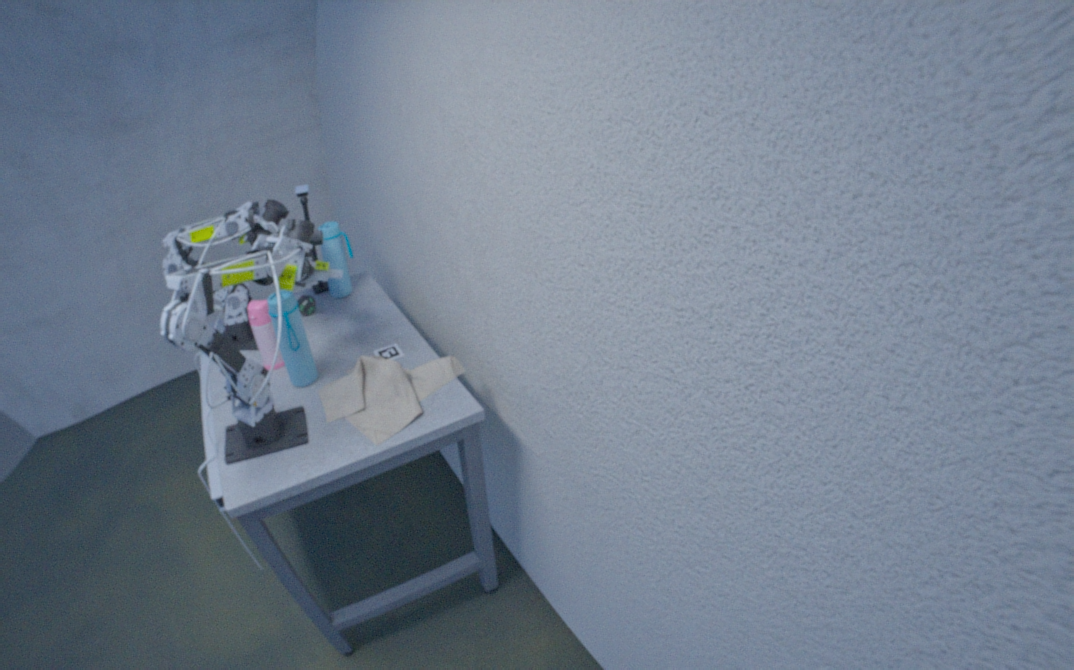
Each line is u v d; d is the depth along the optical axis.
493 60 0.806
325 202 2.636
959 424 0.324
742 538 0.655
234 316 1.284
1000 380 0.278
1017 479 0.280
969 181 0.260
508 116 0.831
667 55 0.498
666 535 0.826
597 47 0.586
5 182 1.504
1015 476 0.281
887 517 0.423
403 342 1.333
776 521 0.587
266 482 0.919
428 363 1.208
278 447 0.990
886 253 0.364
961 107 0.246
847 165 0.368
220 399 1.135
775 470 0.569
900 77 0.275
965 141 0.252
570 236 0.798
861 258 0.392
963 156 0.257
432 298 1.522
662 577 0.878
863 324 0.411
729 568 0.697
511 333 1.109
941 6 0.237
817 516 0.522
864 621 0.461
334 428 1.058
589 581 1.185
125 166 1.760
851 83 0.321
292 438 1.014
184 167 2.027
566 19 0.610
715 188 0.521
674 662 0.933
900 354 0.379
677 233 0.597
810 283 0.455
